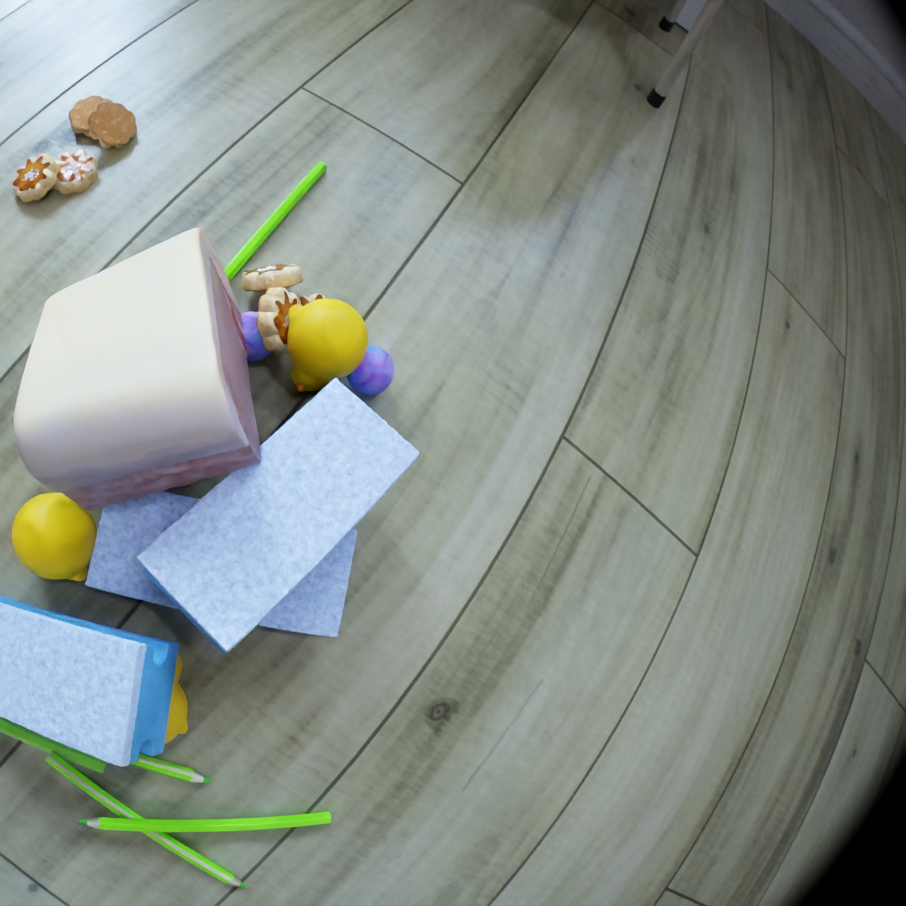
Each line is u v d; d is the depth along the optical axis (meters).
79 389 0.282
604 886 0.298
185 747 0.352
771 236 0.522
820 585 0.379
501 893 0.305
